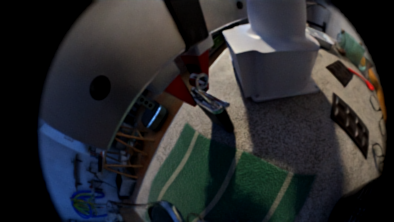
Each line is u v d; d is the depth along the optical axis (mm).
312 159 78
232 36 97
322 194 54
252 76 105
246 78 108
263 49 67
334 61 78
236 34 97
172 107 1640
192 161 138
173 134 172
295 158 90
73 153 472
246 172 105
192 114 171
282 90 109
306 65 65
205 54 60
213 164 124
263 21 55
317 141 81
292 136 99
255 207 86
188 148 147
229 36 100
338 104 68
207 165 127
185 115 177
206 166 127
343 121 59
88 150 801
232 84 162
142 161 1509
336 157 59
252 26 74
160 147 175
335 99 73
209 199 109
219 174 117
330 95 82
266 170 96
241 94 148
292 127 103
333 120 73
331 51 82
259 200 88
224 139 134
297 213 60
